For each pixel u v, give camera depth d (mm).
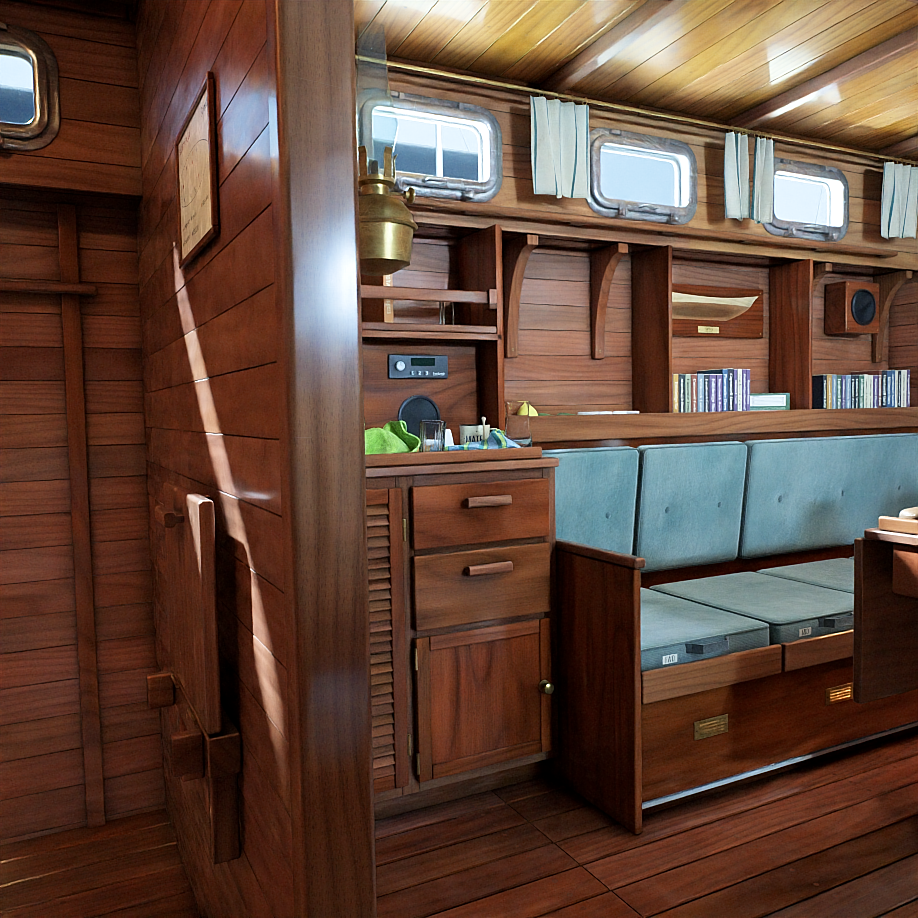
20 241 2019
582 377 2806
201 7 1222
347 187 856
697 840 1898
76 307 2062
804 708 2200
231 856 1210
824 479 3003
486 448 2104
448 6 2012
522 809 2060
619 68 2387
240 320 1076
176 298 1569
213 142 1157
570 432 2538
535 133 2377
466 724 2048
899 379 3338
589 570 2042
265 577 1013
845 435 3163
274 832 1026
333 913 883
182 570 1307
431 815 2038
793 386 3104
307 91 833
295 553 850
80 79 1919
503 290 2650
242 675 1163
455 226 2388
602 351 2810
